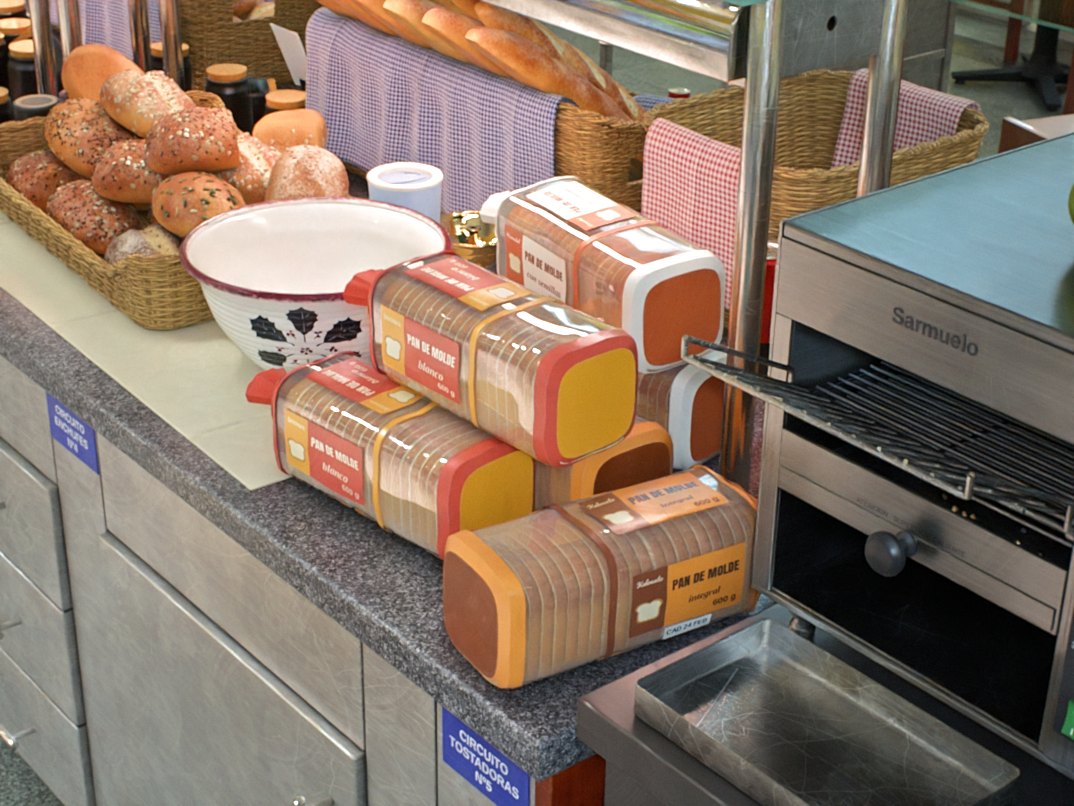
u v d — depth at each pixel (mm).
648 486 1594
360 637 1641
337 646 1777
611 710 1409
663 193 2124
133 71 2414
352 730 1802
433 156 2415
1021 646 1395
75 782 2492
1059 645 1247
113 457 2094
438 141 2403
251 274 2102
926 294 1253
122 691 2249
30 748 2610
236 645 1963
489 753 1597
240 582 1914
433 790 1702
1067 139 1524
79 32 2612
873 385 1408
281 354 1949
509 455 1667
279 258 2123
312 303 1884
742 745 1369
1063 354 1174
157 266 2098
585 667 1547
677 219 2113
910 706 1373
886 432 1279
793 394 1303
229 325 1958
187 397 1994
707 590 1565
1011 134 3912
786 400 1229
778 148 2336
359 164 2557
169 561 2049
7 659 2579
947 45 4307
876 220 1347
